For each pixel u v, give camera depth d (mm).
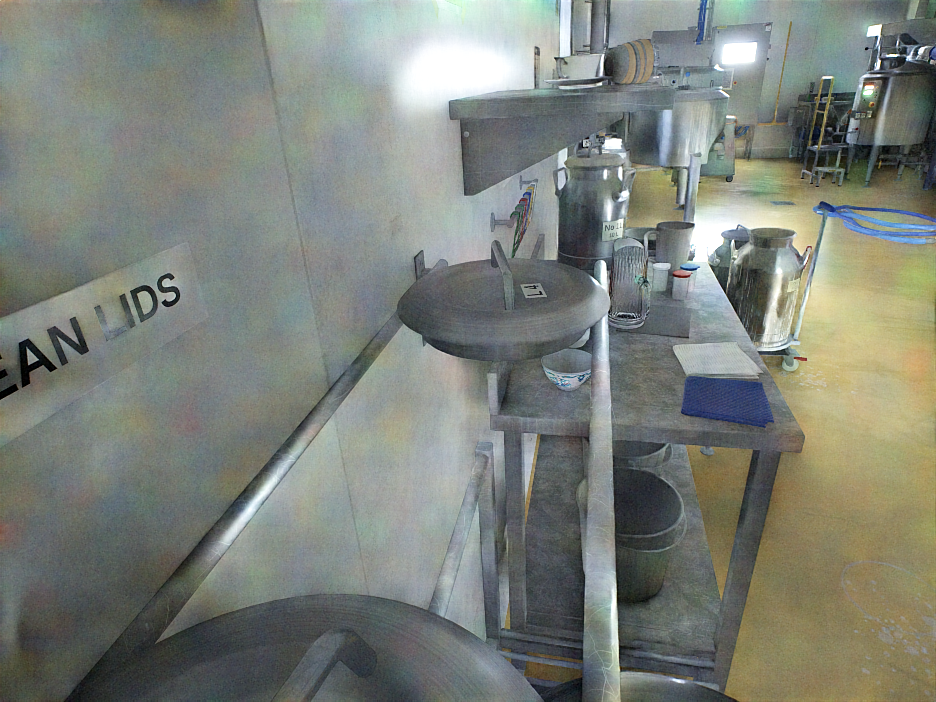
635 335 1466
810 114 8807
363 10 583
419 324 576
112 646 262
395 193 700
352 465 606
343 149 551
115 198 291
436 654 229
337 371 559
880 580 1803
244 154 396
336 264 547
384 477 705
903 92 6590
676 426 1085
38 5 247
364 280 616
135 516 313
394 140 689
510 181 1648
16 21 238
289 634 241
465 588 1247
